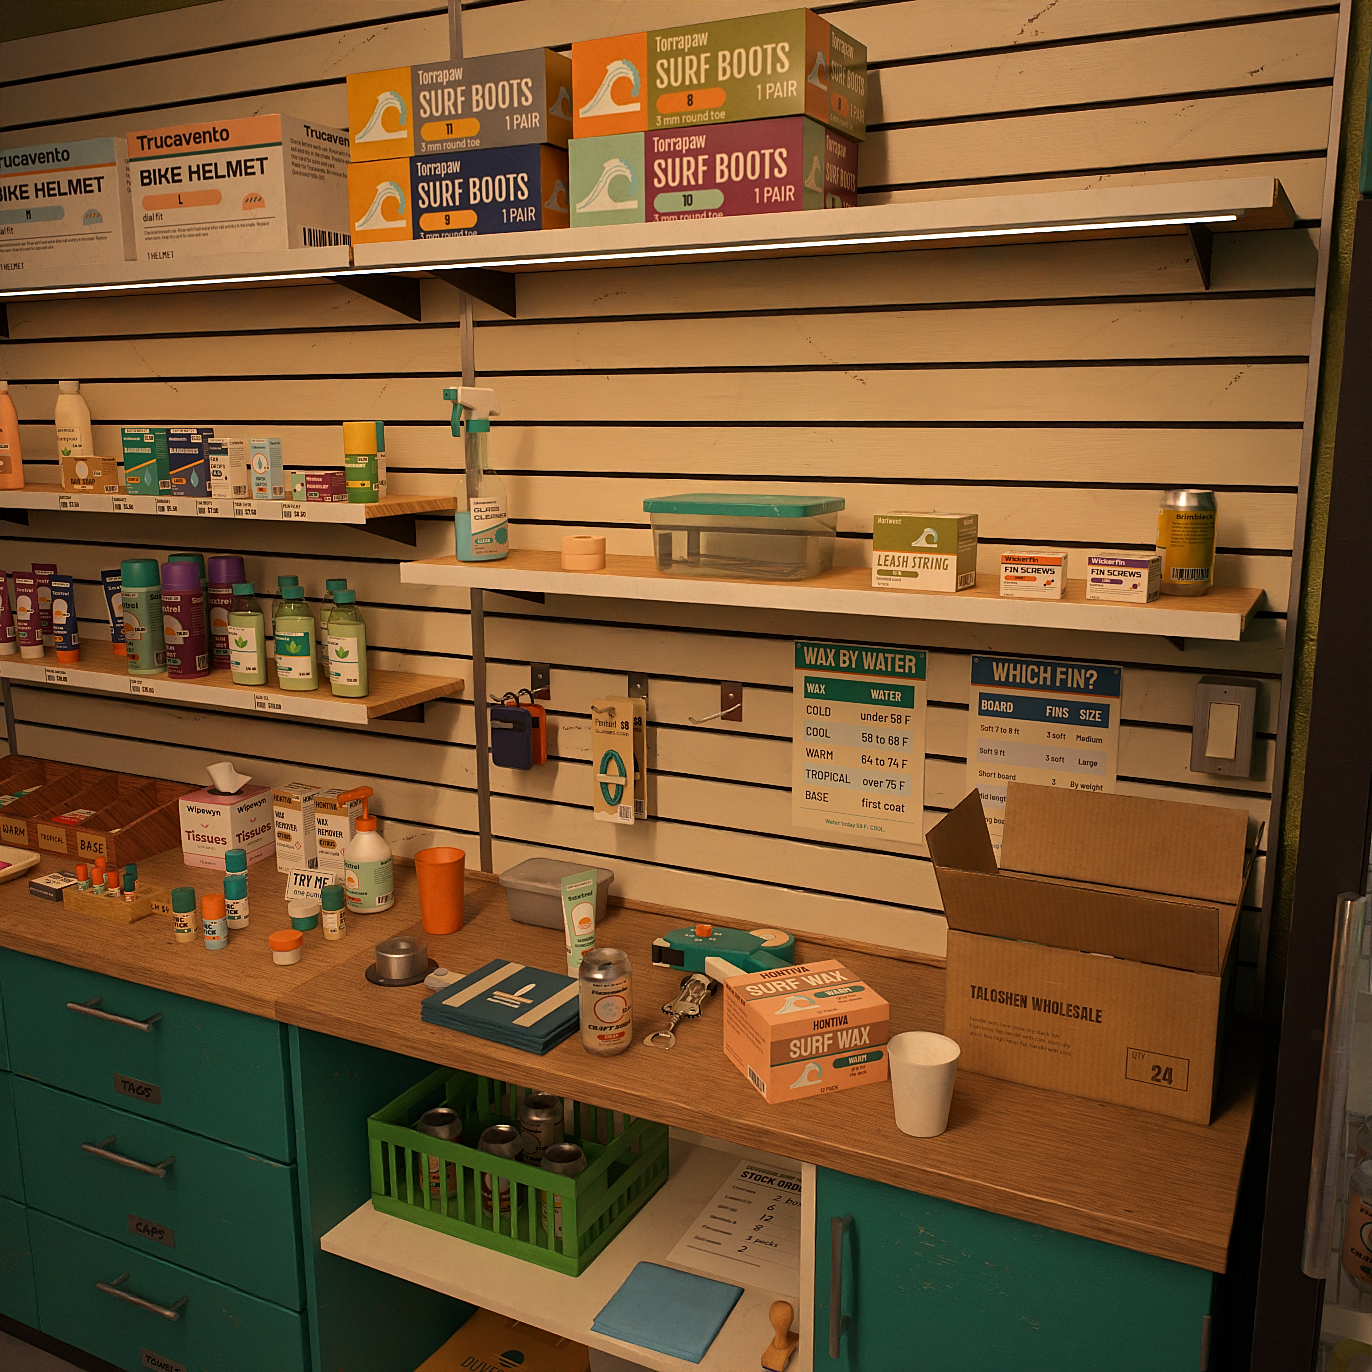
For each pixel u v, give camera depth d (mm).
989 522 1777
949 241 1668
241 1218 1973
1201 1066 1488
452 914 2047
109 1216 2120
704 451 1949
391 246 1816
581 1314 1767
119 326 2438
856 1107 1541
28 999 2114
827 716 1933
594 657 2100
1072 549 1734
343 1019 1776
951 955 1601
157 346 2404
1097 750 1764
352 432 1993
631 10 1876
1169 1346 1349
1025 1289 1411
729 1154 2143
